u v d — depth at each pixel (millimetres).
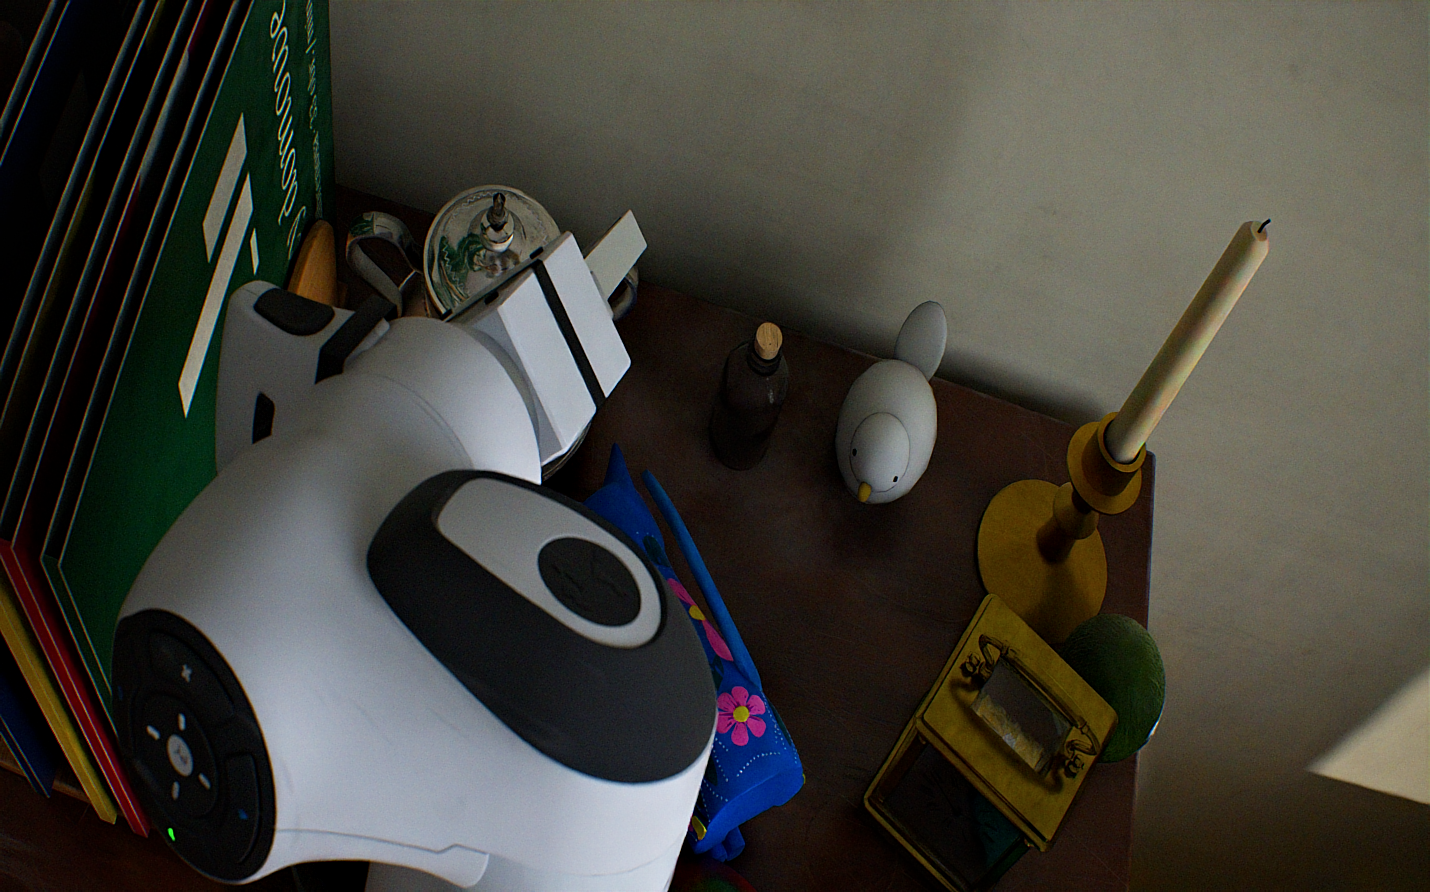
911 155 909
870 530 976
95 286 595
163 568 425
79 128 671
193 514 445
